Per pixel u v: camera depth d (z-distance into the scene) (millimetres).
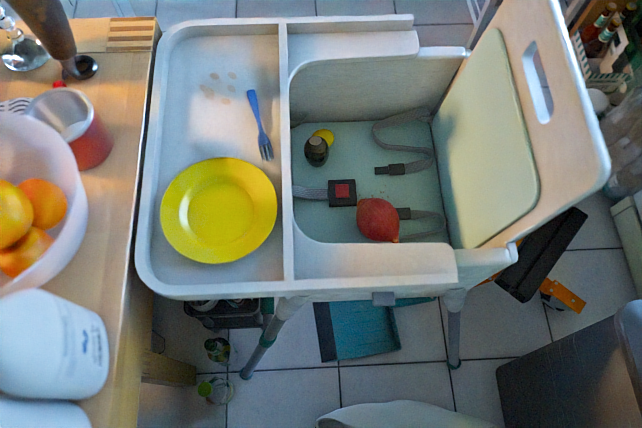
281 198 632
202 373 1229
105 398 506
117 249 571
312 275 591
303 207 821
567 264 1358
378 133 882
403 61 752
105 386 511
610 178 1392
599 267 1356
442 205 826
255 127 675
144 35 702
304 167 852
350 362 1244
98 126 580
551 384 913
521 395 1068
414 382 1227
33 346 389
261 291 559
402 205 825
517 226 601
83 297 548
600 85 1546
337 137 877
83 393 478
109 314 541
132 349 573
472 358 1253
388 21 730
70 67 645
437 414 914
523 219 588
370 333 1270
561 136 516
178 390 1210
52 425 424
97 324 512
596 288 1332
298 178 843
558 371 880
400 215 808
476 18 1546
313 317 1288
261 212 609
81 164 595
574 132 496
